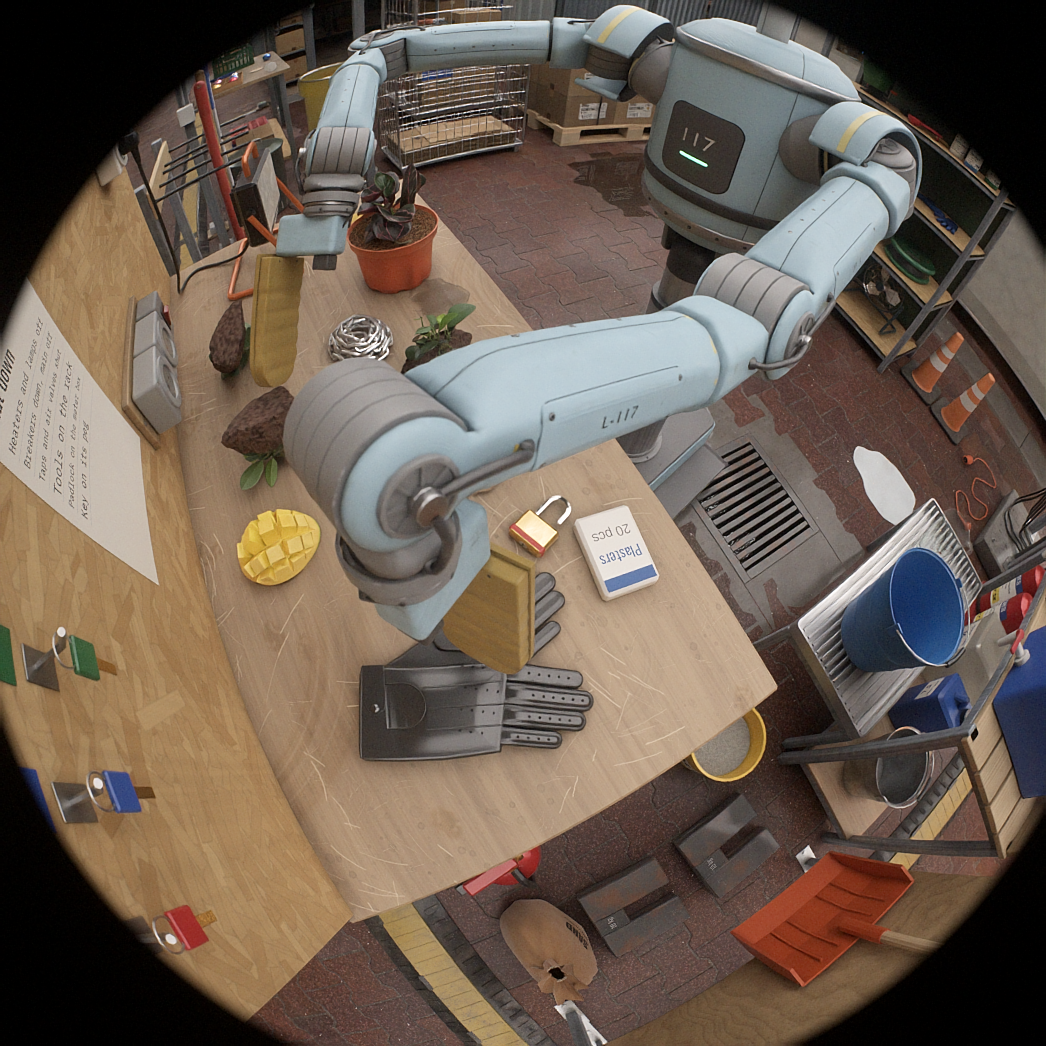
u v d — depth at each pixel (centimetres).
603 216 232.7
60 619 22.9
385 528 20.7
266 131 216.8
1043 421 228.4
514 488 65.9
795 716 142.5
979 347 243.6
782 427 186.0
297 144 267.1
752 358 37.2
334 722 52.6
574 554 63.0
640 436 134.9
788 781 134.0
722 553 162.4
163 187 73.7
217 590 56.9
